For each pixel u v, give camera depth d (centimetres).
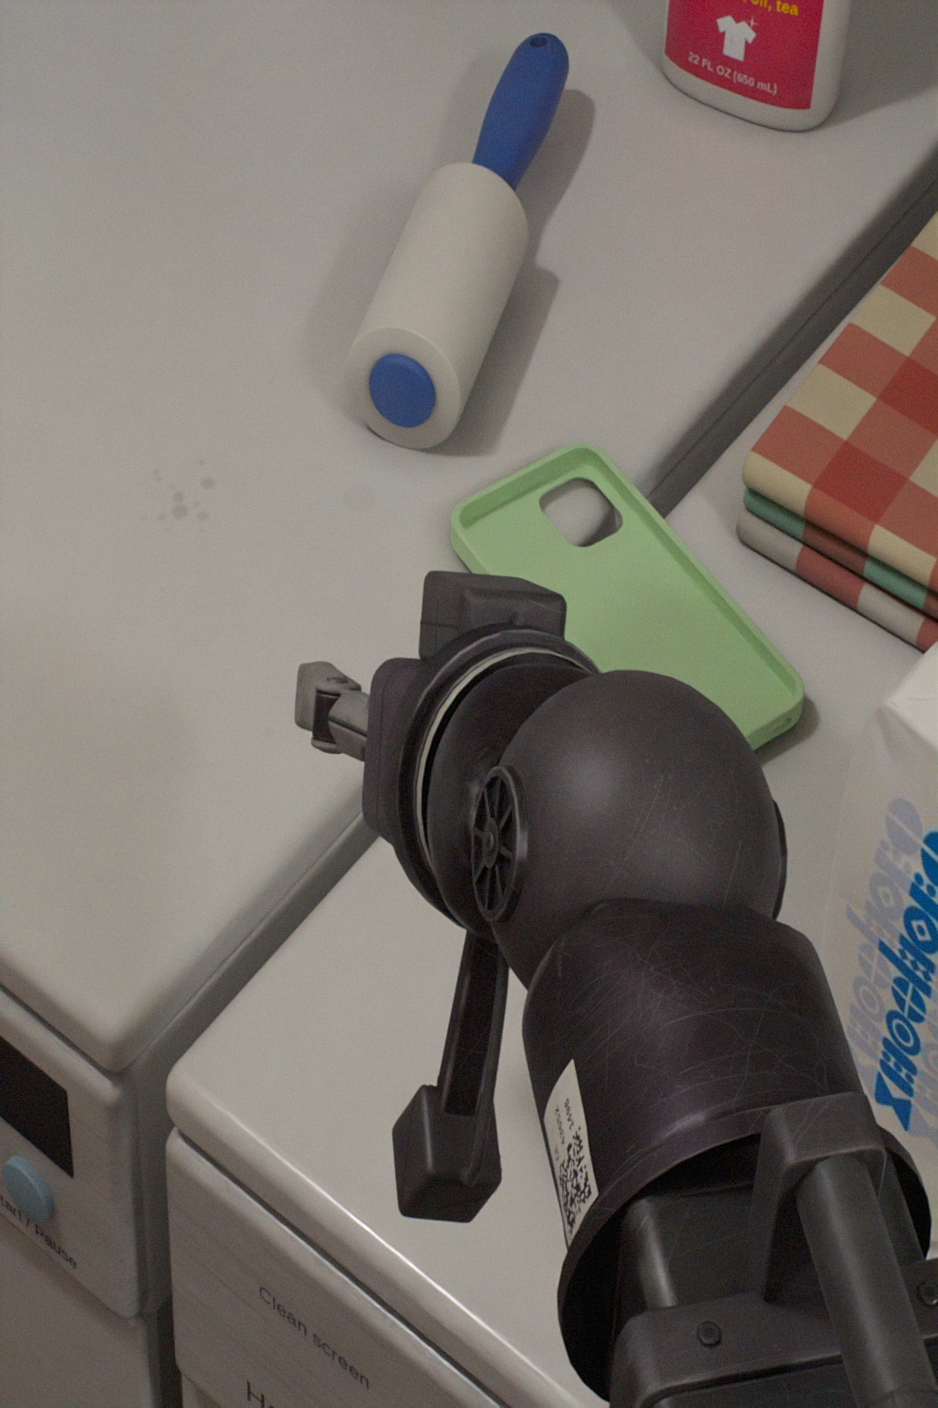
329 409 116.8
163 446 115.1
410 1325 92.6
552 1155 60.9
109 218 124.3
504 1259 91.1
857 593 109.5
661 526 110.8
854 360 113.3
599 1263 58.6
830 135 129.8
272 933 103.1
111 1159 100.3
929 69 133.3
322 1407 98.2
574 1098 59.9
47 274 121.7
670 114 130.5
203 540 111.7
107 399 116.8
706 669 107.2
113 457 114.5
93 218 124.2
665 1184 56.9
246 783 103.6
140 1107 99.7
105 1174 101.0
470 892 68.3
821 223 125.7
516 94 124.6
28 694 106.1
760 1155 53.0
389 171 127.1
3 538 111.4
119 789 103.3
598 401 117.7
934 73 133.1
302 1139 93.8
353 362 113.8
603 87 131.6
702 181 127.4
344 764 104.4
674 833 63.0
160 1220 104.3
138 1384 108.9
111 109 129.2
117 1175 100.8
